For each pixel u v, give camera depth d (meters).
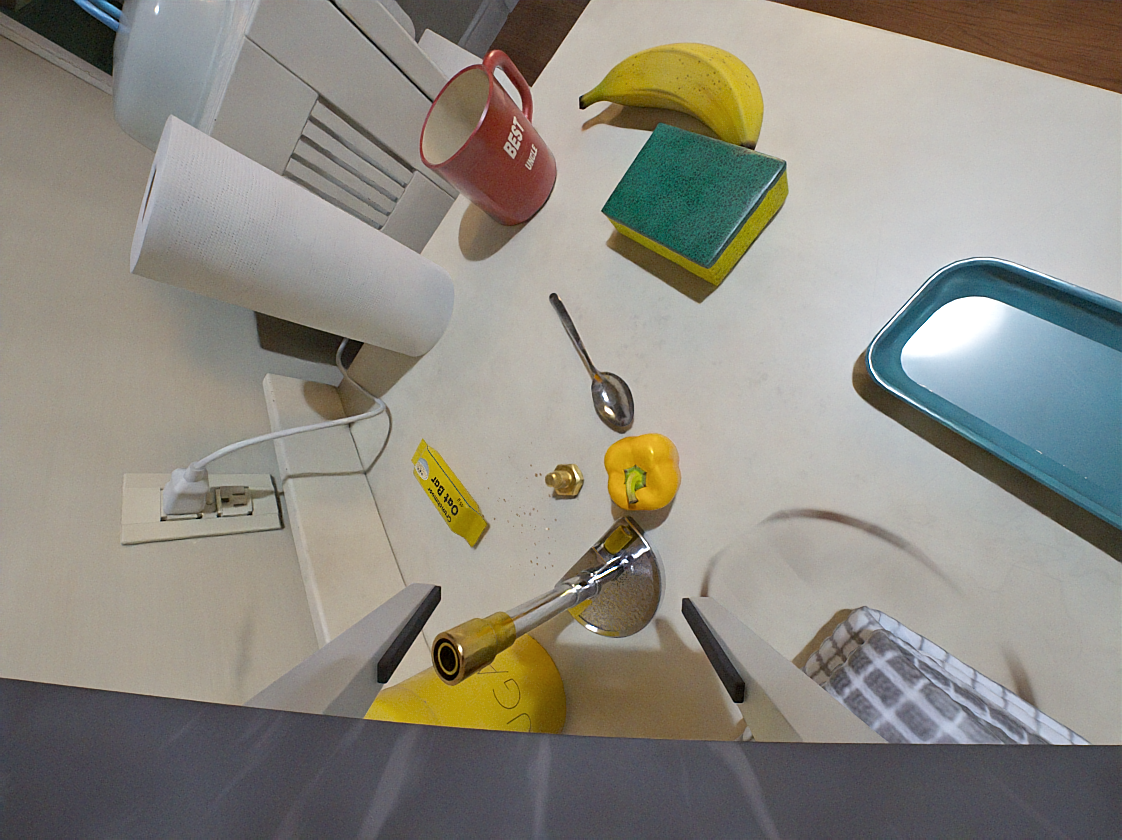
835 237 0.204
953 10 0.851
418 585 0.097
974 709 0.120
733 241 0.212
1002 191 0.167
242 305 0.279
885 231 0.191
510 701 0.225
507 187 0.303
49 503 0.255
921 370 0.173
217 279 0.245
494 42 1.914
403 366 0.429
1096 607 0.137
